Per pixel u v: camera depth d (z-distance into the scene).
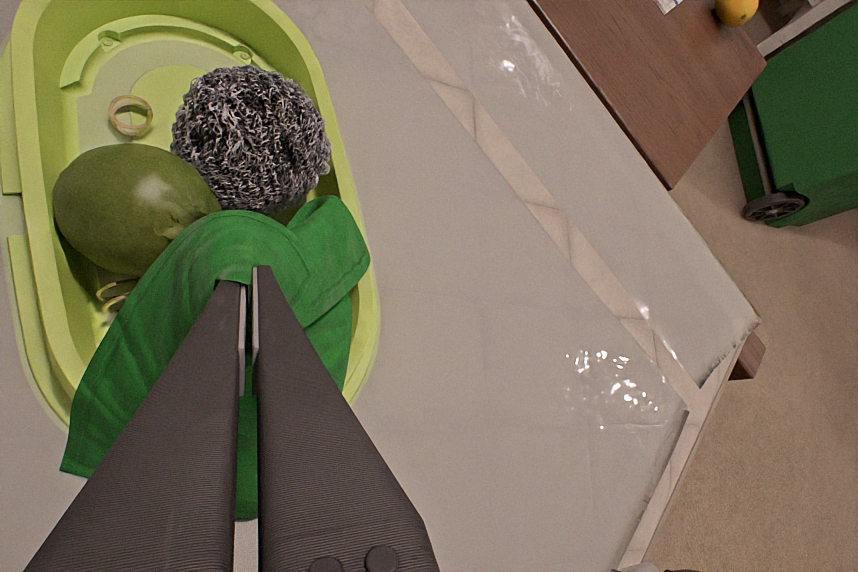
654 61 0.637
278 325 0.107
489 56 0.404
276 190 0.248
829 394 1.515
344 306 0.215
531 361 0.343
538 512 0.314
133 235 0.192
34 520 0.201
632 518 0.349
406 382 0.294
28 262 0.218
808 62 1.356
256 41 0.290
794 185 1.361
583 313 0.379
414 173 0.337
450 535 0.282
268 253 0.147
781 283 1.551
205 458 0.071
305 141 0.247
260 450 0.076
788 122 1.391
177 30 0.278
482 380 0.320
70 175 0.190
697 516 1.109
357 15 0.349
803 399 1.439
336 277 0.200
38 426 0.209
